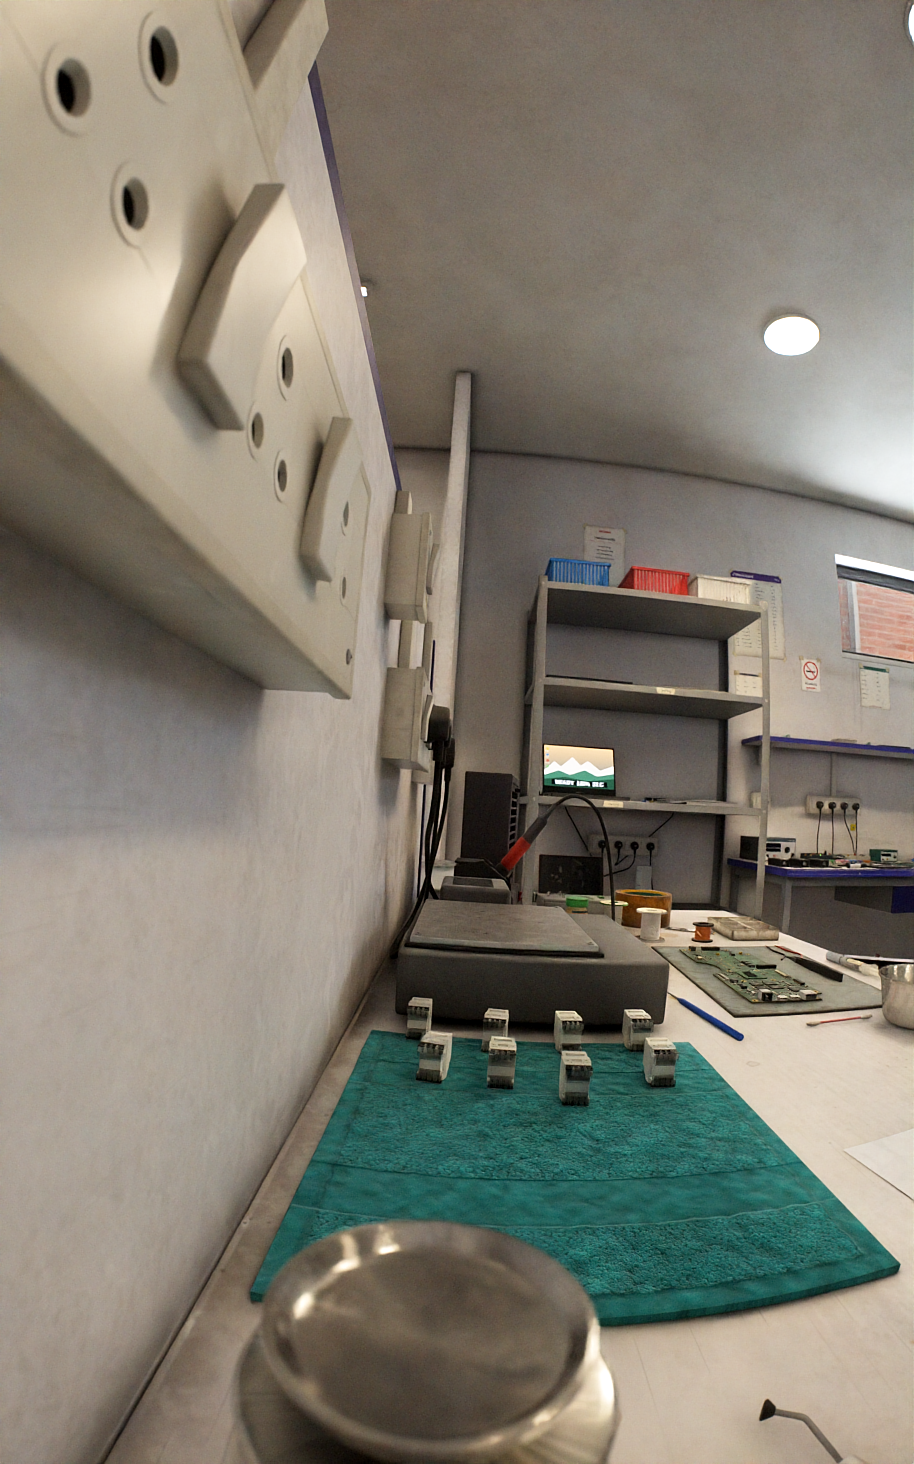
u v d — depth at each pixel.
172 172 0.060
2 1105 0.083
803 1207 0.204
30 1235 0.083
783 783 2.831
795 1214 0.200
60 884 0.108
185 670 0.163
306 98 0.168
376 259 1.733
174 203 0.063
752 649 2.882
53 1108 0.099
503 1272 0.063
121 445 0.066
